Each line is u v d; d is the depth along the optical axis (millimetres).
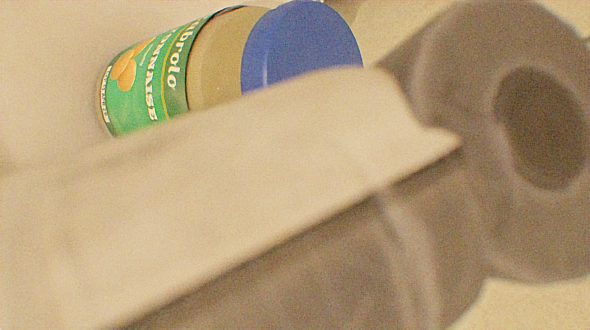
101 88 243
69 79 253
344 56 181
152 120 200
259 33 148
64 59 250
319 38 166
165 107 185
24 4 232
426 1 494
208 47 166
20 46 232
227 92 175
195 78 167
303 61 159
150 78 193
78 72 257
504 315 247
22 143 235
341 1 634
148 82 194
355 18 575
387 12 533
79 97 258
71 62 253
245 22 181
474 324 254
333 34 173
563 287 237
